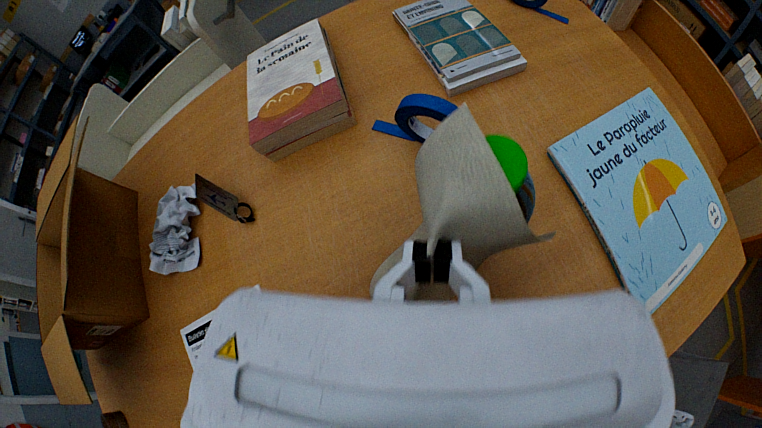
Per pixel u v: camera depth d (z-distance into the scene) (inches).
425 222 5.63
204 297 14.35
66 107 56.04
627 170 10.50
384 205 13.43
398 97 14.94
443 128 5.09
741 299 24.66
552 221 11.51
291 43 15.00
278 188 15.03
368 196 13.73
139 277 15.78
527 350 3.27
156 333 14.60
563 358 3.04
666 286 8.58
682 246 8.74
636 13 15.77
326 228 13.76
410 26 14.85
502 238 5.65
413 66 15.35
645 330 2.83
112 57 73.67
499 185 4.51
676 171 9.67
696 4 26.26
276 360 3.53
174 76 25.96
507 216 4.91
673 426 7.23
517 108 13.30
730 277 7.50
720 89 10.78
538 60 13.81
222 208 14.76
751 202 20.86
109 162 25.22
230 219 15.28
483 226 5.28
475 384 3.03
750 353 18.42
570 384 2.77
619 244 9.82
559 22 14.29
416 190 13.29
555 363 3.01
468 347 3.49
